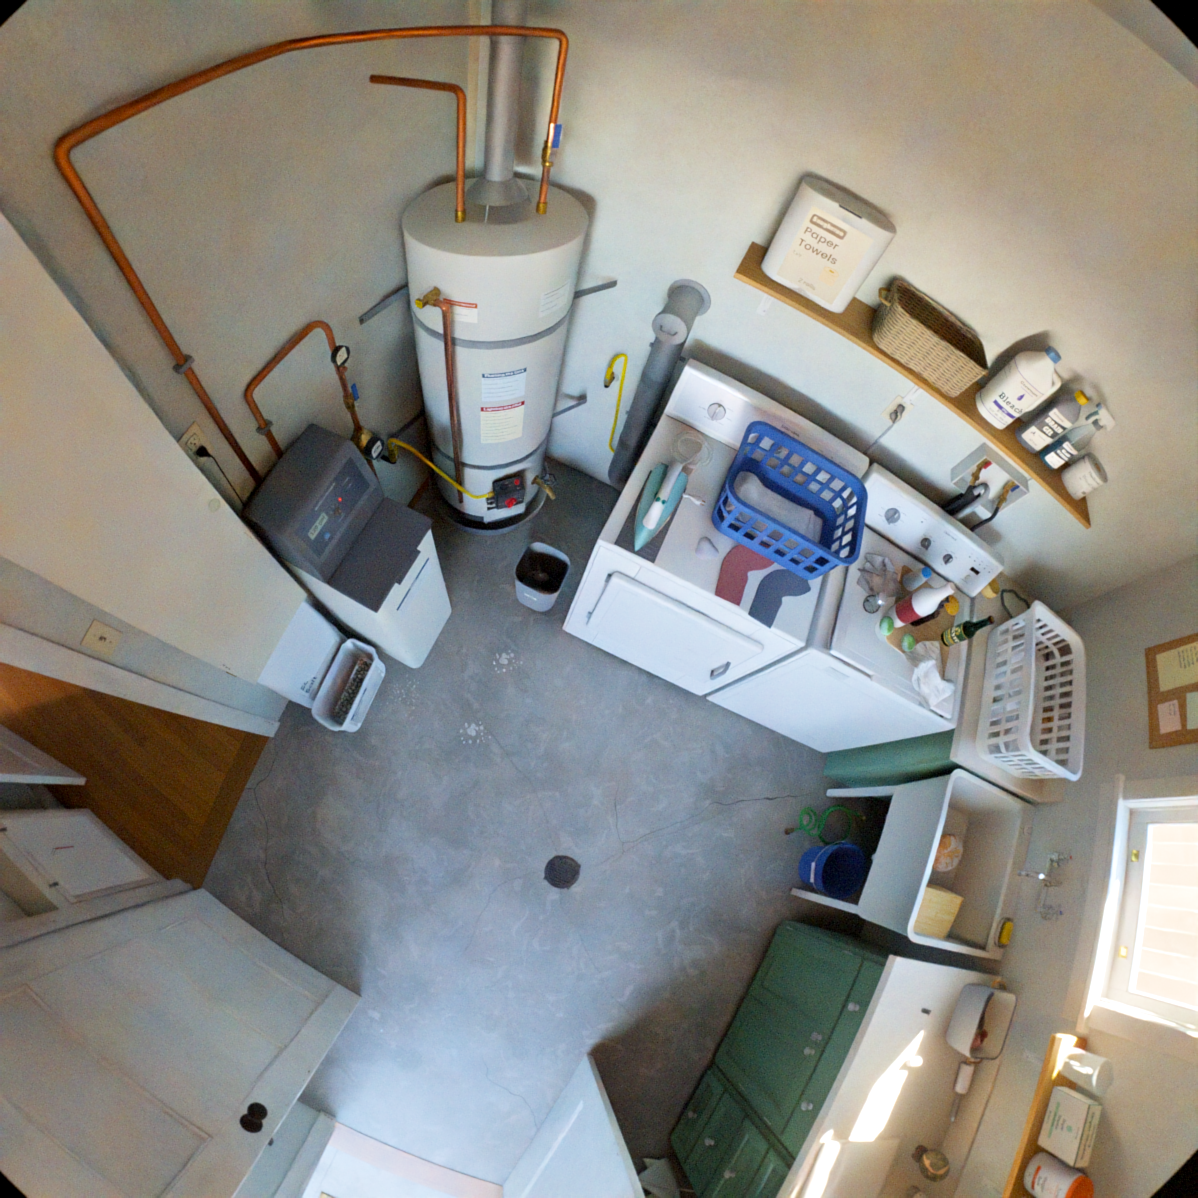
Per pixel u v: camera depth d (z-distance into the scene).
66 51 0.269
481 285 1.108
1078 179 0.584
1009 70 0.500
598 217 1.291
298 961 1.554
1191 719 0.910
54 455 0.485
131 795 1.645
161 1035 0.757
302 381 1.198
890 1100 0.952
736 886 2.003
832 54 0.637
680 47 0.744
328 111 0.688
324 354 1.224
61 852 1.167
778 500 1.559
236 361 0.920
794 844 2.105
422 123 0.946
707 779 2.157
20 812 1.159
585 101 0.946
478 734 2.073
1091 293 0.752
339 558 1.381
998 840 1.481
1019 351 1.003
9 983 0.566
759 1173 0.969
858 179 0.869
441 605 2.014
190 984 1.018
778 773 2.213
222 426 0.959
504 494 1.959
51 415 0.453
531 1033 1.642
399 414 1.846
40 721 1.620
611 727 2.173
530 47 0.833
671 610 1.546
